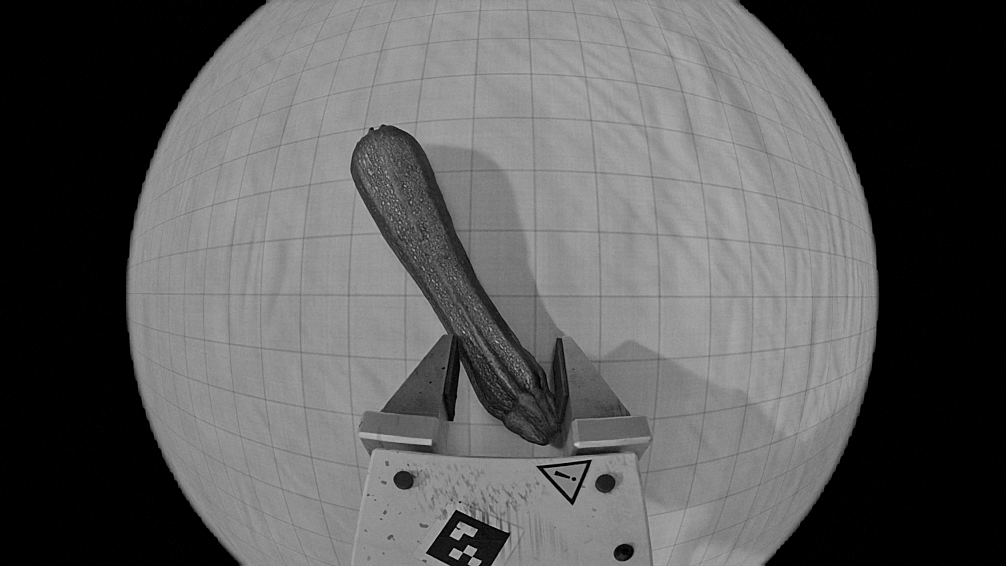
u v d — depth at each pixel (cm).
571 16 19.8
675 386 18.6
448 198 19.4
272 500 19.0
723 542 17.7
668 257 18.9
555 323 19.0
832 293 18.3
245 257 19.8
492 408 15.8
